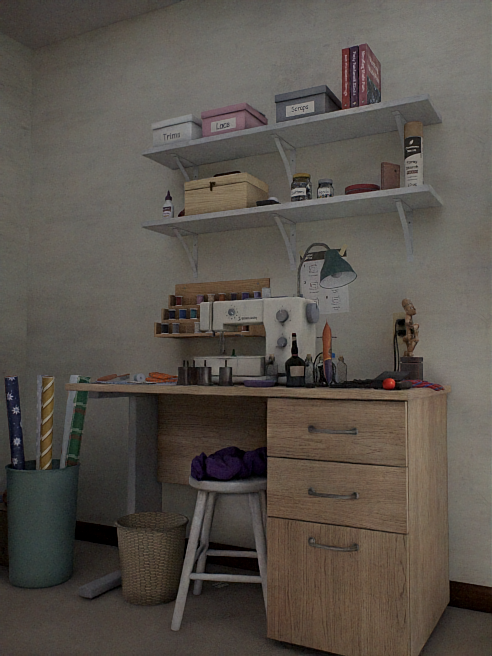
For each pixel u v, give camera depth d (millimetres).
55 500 2326
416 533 1728
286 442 1820
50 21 2991
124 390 2087
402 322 2244
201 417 2455
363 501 1704
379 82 2302
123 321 2892
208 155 2600
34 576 2298
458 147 2215
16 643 1848
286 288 2506
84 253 3026
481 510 2120
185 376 2032
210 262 2682
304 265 2473
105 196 2980
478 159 2180
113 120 2980
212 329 2179
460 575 2142
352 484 1721
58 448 3044
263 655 1776
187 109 2779
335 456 1748
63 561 2354
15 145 3152
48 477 2312
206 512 2195
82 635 1904
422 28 2296
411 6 2320
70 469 2375
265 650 1807
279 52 2573
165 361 2769
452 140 2226
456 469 2165
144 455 2472
